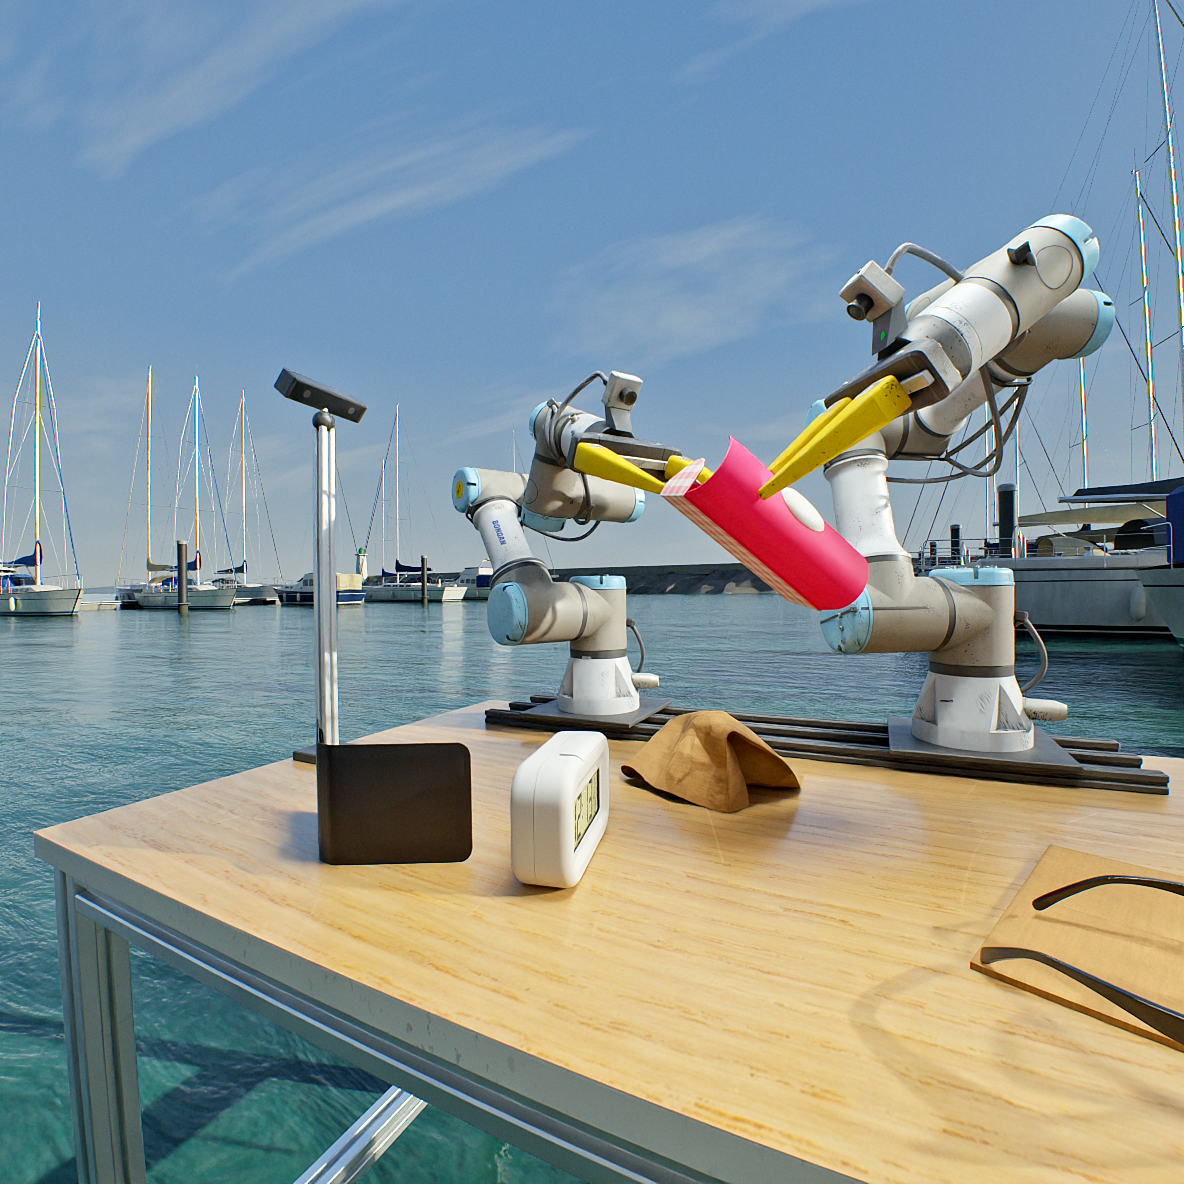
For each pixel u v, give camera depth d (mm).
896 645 650
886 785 606
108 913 455
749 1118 223
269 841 484
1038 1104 222
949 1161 201
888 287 422
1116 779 569
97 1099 488
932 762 645
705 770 571
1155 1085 227
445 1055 281
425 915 373
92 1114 483
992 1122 216
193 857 452
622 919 367
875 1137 212
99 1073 490
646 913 374
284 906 382
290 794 598
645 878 420
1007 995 287
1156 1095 222
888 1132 214
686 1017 280
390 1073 312
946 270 456
